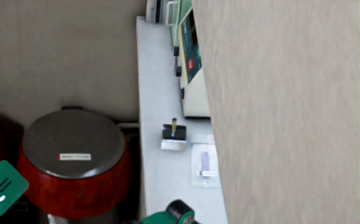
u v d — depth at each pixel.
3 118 2.576
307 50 0.505
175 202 1.190
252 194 0.661
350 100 0.412
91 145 2.344
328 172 0.444
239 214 0.717
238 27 0.765
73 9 2.383
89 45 2.462
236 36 0.774
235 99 0.765
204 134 1.949
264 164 0.619
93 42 2.458
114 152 2.344
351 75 0.413
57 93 2.547
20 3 2.345
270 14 0.622
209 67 0.957
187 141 1.916
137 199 2.628
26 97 2.540
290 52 0.550
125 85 2.566
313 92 0.486
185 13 2.200
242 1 0.749
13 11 2.357
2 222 2.495
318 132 0.470
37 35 2.415
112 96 2.584
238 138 0.740
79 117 2.464
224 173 0.813
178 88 2.110
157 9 2.374
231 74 0.795
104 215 2.381
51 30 2.412
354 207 0.394
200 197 1.742
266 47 0.632
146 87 2.095
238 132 0.741
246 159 0.695
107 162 2.299
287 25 0.563
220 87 0.864
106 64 2.510
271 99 0.605
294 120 0.530
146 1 2.403
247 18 0.719
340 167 0.422
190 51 2.022
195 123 1.984
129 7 2.406
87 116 2.477
